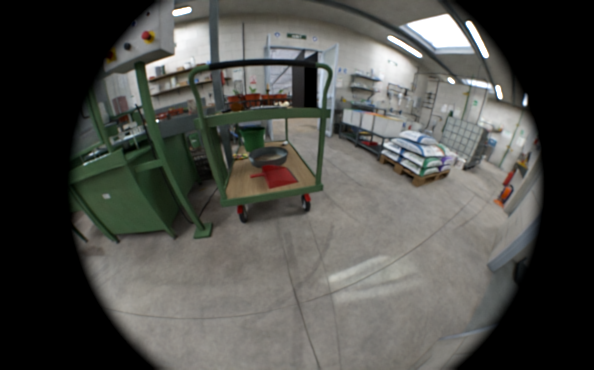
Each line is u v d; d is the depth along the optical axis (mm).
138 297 390
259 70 2469
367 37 2484
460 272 588
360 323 486
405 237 922
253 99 967
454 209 1156
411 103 4080
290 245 895
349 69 2961
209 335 384
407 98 3842
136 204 583
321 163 877
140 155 557
